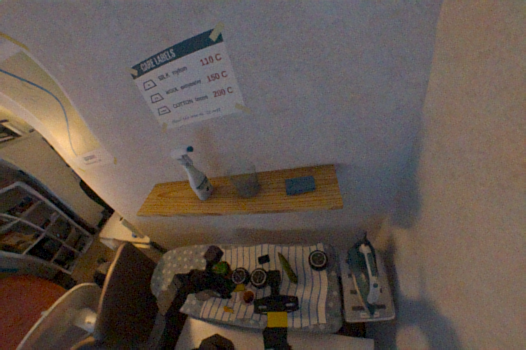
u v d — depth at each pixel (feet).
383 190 2.104
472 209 0.877
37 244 5.868
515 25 0.542
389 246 2.372
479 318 0.765
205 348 2.084
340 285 4.604
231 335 2.376
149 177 2.393
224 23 1.089
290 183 1.788
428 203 1.413
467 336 0.833
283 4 0.980
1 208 5.408
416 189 1.612
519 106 0.551
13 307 3.946
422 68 1.113
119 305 2.331
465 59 0.746
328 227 2.823
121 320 2.244
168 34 1.140
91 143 2.014
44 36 1.080
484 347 0.746
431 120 1.245
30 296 4.079
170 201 2.098
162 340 1.225
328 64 1.230
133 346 2.346
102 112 1.666
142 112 1.654
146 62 1.292
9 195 5.586
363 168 1.896
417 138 1.501
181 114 1.643
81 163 2.350
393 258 2.227
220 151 1.936
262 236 3.263
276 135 1.725
